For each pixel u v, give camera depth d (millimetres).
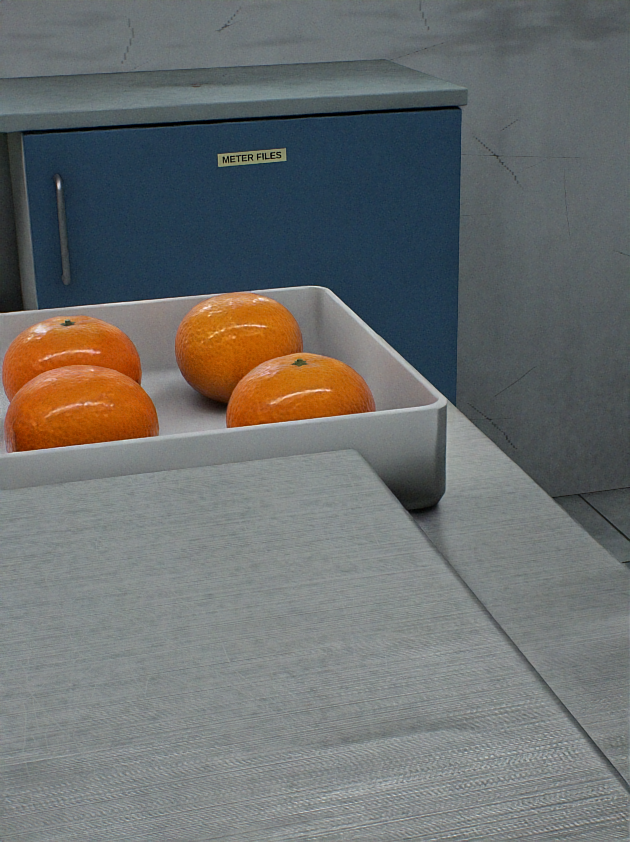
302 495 492
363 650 393
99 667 386
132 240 1991
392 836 316
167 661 389
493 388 2679
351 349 757
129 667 386
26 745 352
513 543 604
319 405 625
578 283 2651
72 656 392
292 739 352
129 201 1971
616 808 324
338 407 628
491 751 346
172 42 2306
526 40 2463
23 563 446
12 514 481
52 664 388
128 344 713
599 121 2551
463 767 340
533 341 2667
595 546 600
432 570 437
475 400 2677
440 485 634
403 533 462
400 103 2035
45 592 428
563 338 2682
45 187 1934
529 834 316
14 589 430
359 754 346
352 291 2105
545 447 2753
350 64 2339
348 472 510
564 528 617
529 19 2452
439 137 2059
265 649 394
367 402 642
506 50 2460
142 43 2294
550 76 2497
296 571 438
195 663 388
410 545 454
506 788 332
